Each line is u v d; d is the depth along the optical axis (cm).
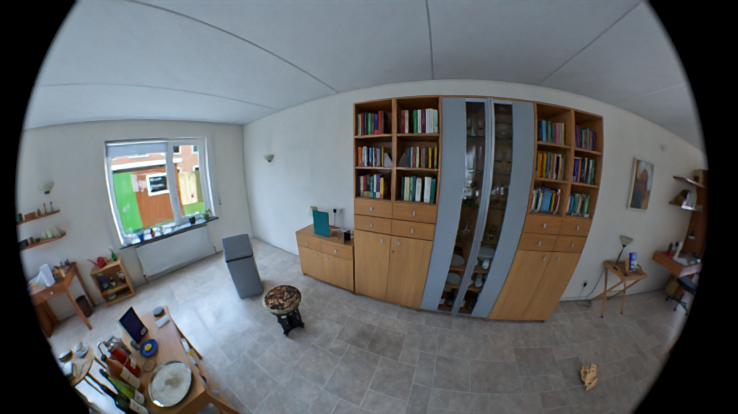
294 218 271.1
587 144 66.6
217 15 44.0
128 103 69.4
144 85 63.9
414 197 146.5
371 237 166.5
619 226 66.5
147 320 44.8
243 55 89.1
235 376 73.0
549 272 94.8
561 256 88.2
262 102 195.8
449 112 115.2
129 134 102.1
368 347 122.3
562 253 87.6
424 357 106.7
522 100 86.8
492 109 97.9
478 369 82.3
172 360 32.7
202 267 206.9
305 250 213.3
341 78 154.4
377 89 173.6
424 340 124.8
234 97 160.0
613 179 68.9
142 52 34.5
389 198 159.7
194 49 61.1
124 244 101.9
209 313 128.0
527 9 33.2
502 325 118.4
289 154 248.4
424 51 100.8
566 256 85.5
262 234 330.2
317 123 215.9
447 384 77.5
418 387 80.1
